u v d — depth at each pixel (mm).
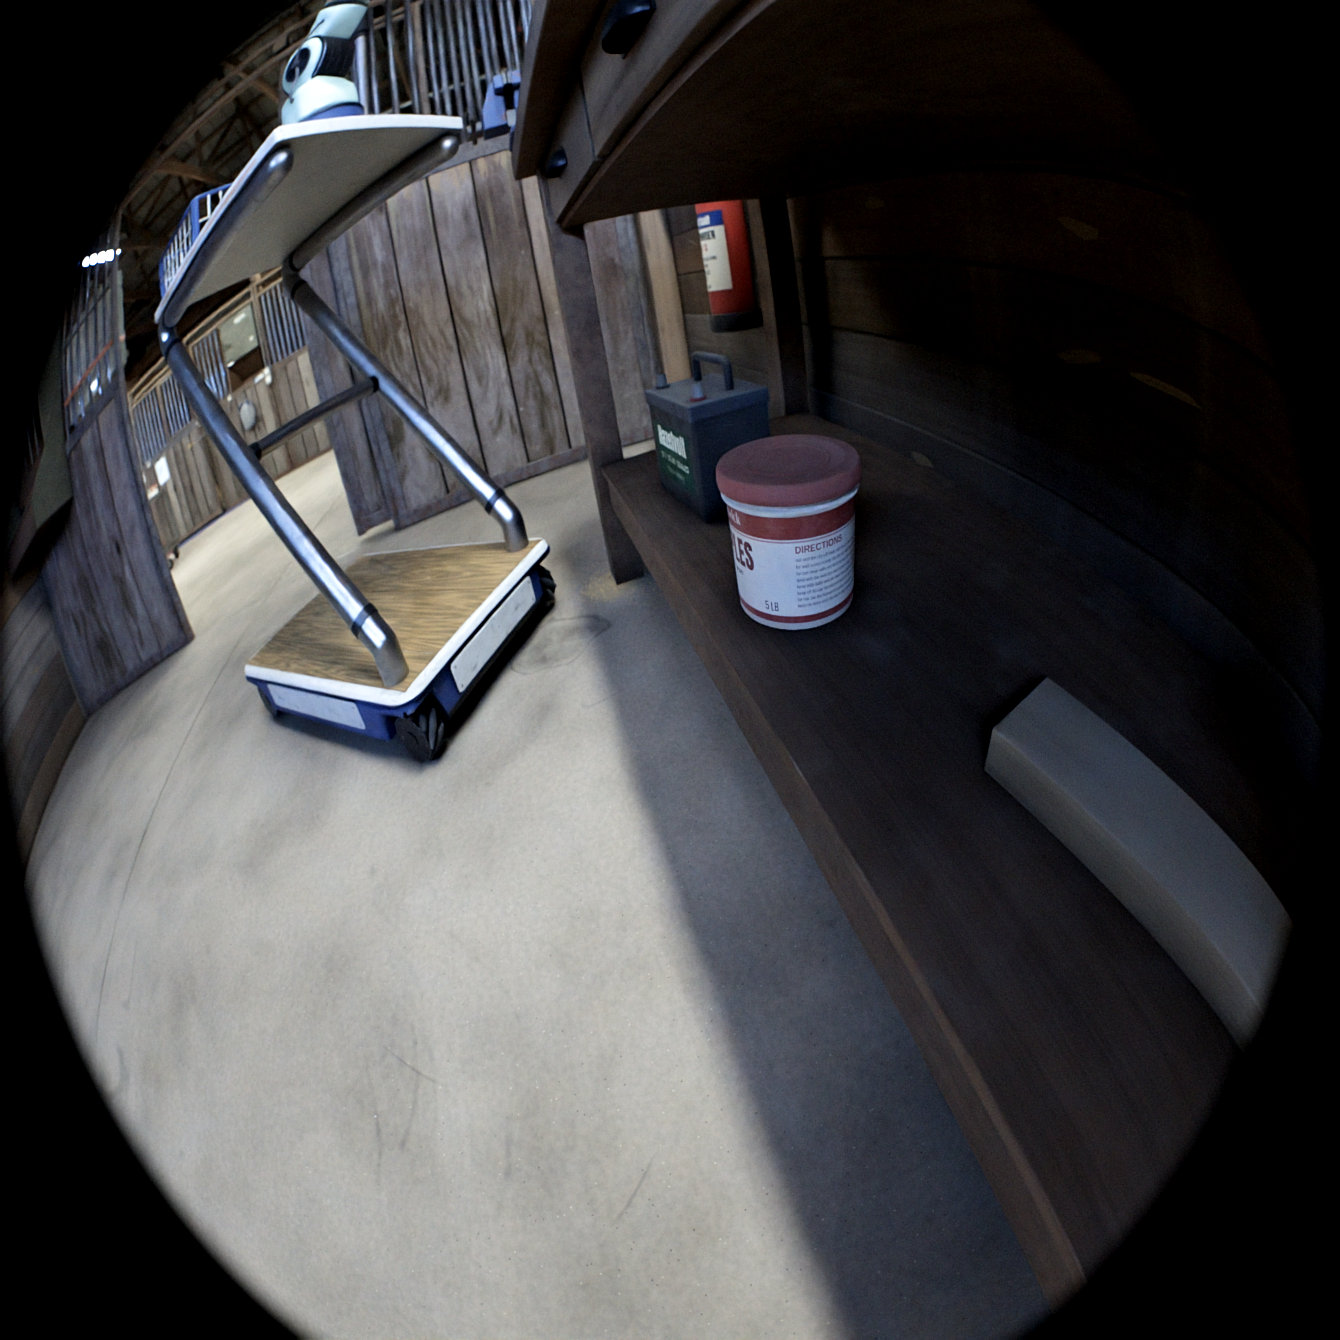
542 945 634
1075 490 604
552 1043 534
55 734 1314
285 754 1041
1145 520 487
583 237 942
